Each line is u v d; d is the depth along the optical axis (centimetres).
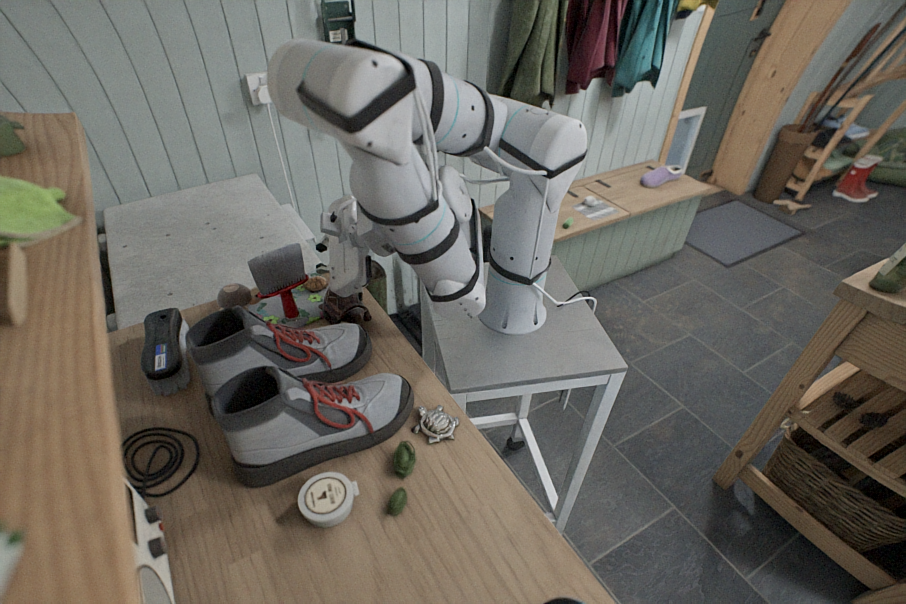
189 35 135.5
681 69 240.4
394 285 233.5
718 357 223.0
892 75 312.1
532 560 64.7
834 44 292.4
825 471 144.6
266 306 103.0
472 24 174.3
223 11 136.1
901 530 143.8
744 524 164.0
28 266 43.4
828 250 291.6
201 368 73.8
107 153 142.7
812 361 129.3
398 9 158.9
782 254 287.7
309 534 67.2
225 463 75.5
